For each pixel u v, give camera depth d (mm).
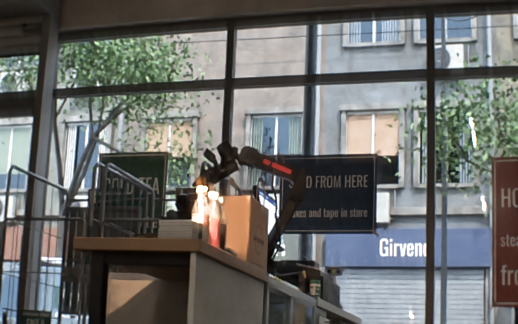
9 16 5781
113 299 3171
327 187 5138
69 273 4560
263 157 3569
